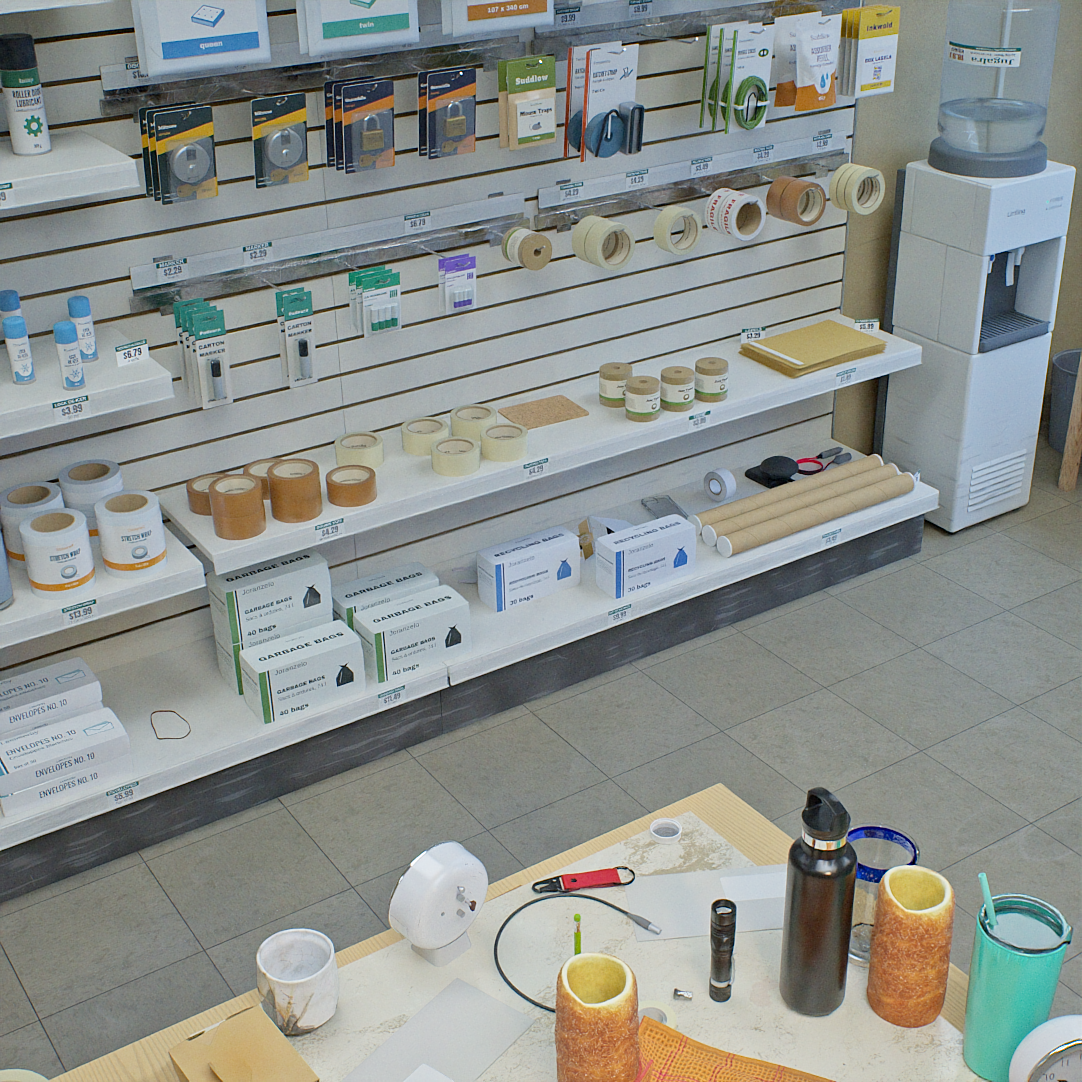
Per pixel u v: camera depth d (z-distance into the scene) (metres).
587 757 3.373
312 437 3.411
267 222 3.158
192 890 3.008
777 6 3.669
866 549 4.042
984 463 4.191
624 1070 1.557
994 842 3.097
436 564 3.740
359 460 3.330
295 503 3.109
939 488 4.222
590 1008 1.518
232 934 2.896
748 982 1.760
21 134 2.692
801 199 3.796
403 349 3.456
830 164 3.942
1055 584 4.009
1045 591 3.978
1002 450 4.214
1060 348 4.820
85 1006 2.739
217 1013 1.733
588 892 1.900
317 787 3.293
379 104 3.003
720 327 3.964
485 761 3.366
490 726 3.483
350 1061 1.666
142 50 2.743
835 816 1.591
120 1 2.832
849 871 1.622
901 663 3.687
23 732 2.998
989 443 4.170
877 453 4.392
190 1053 1.593
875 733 3.435
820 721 3.479
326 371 3.368
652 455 4.001
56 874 3.029
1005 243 3.896
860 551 4.031
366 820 3.191
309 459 3.400
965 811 3.186
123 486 3.203
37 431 3.055
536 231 3.551
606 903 1.876
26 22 2.755
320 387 3.375
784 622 3.862
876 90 3.704
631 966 1.786
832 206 4.021
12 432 2.700
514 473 3.361
